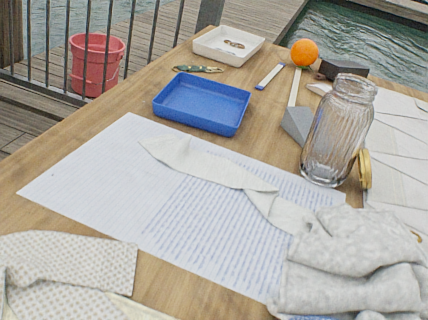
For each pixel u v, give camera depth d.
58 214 0.512
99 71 2.348
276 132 0.835
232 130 0.754
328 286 0.457
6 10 2.414
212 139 0.754
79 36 2.435
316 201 0.661
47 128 2.068
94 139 0.669
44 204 0.521
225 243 0.535
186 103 0.849
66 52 1.998
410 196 0.731
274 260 0.529
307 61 1.176
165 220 0.547
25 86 2.158
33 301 0.398
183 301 0.446
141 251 0.493
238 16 4.986
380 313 0.478
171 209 0.568
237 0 5.807
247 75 1.073
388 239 0.545
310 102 1.013
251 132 0.810
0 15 2.401
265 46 1.337
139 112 0.779
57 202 0.529
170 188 0.606
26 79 2.157
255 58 1.208
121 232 0.511
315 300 0.437
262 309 0.460
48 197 0.533
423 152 0.895
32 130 2.024
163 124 0.761
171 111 0.760
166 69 0.987
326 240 0.531
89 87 2.394
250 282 0.489
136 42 3.415
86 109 0.745
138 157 0.654
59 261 0.447
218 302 0.455
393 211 0.671
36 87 2.140
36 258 0.439
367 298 0.440
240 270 0.502
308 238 0.538
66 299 0.408
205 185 0.631
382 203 0.694
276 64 1.204
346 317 0.469
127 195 0.572
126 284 0.445
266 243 0.552
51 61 2.745
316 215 0.614
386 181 0.758
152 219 0.543
